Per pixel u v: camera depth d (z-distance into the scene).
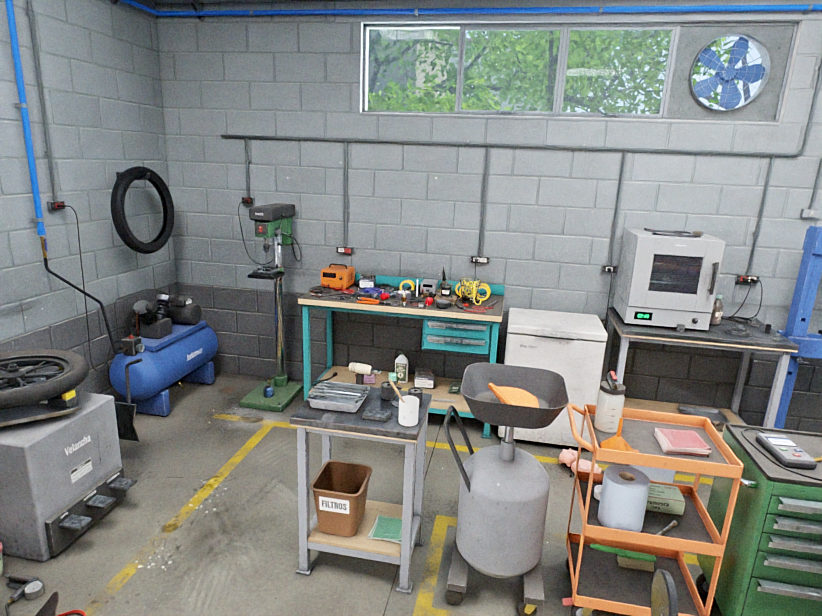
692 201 3.658
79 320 3.572
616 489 2.079
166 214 4.137
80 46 3.384
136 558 2.516
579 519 2.928
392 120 3.902
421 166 3.945
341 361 4.471
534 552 2.254
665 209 3.703
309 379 3.941
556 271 3.950
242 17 3.921
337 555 2.588
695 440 2.123
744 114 3.522
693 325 3.386
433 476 3.275
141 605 2.257
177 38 4.052
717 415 3.819
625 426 2.277
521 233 3.933
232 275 4.464
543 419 2.031
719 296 3.519
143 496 2.972
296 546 2.637
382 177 4.021
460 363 4.275
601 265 3.882
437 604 2.324
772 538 1.929
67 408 2.526
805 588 1.962
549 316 3.716
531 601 2.210
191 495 2.998
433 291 3.949
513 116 3.740
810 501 1.886
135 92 3.898
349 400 2.401
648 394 4.050
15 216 3.047
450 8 3.596
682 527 2.166
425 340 3.681
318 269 4.304
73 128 3.387
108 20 3.591
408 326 4.284
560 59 3.637
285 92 3.999
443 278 3.946
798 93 3.386
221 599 2.304
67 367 2.672
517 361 3.538
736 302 3.767
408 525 2.295
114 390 3.956
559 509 3.007
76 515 2.549
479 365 2.415
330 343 4.376
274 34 3.908
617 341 3.994
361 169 4.039
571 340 3.434
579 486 2.339
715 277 3.225
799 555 1.944
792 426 3.908
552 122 3.701
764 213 3.594
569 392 3.524
